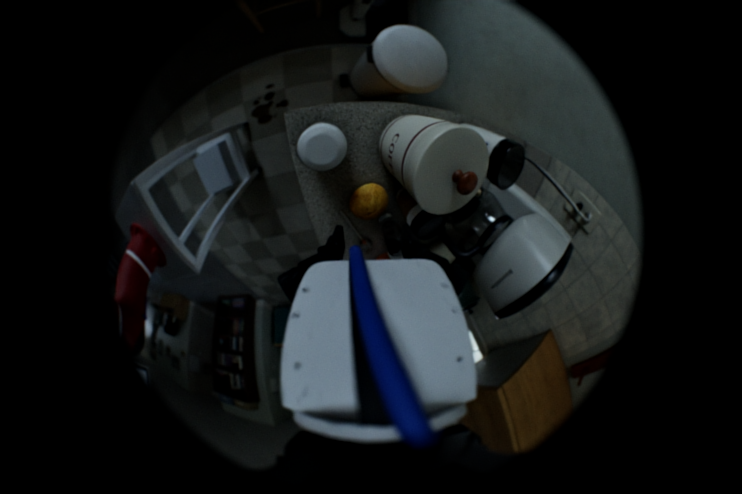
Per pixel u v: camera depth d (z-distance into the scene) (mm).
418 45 237
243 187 673
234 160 627
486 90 313
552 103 114
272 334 2034
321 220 304
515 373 171
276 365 1678
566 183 178
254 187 982
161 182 452
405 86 368
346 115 183
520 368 174
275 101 628
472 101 403
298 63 491
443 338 54
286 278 109
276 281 1883
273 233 1341
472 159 143
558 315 198
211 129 530
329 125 147
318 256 132
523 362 189
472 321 648
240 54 256
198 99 308
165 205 593
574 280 165
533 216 166
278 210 1197
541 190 271
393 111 192
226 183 617
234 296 1861
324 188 258
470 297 475
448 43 293
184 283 1329
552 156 201
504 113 300
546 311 252
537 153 240
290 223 1326
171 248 192
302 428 768
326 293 79
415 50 252
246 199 1019
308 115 167
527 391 109
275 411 902
